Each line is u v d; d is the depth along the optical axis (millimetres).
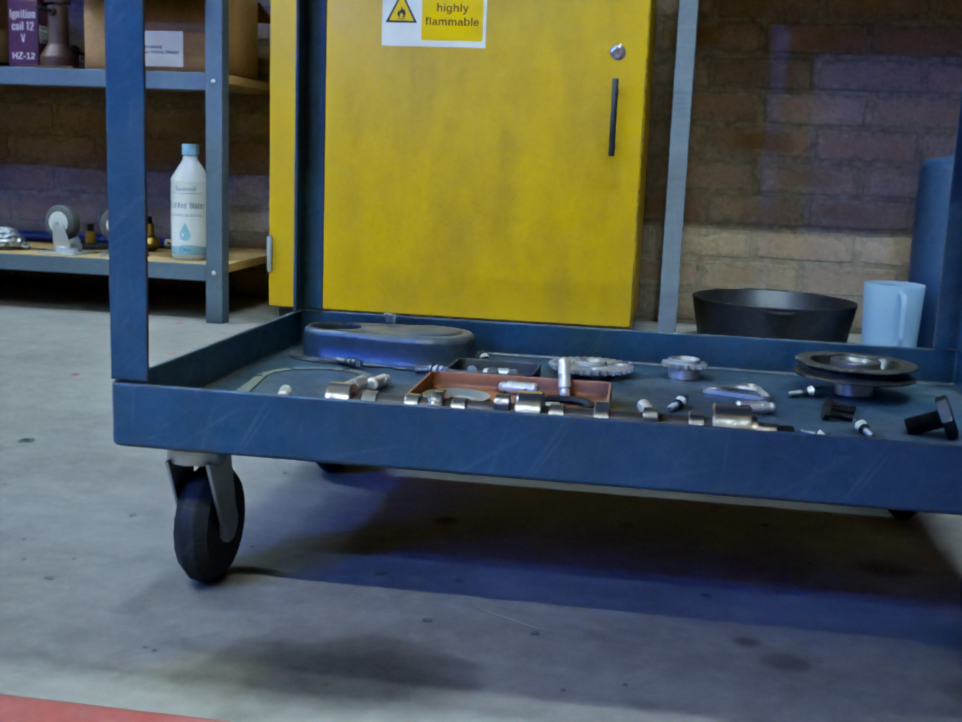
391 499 1194
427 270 2234
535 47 2130
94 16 2349
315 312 1292
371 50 2180
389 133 2201
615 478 810
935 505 777
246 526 1091
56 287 2808
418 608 910
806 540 1116
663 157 2567
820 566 1044
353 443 837
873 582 1008
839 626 908
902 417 1029
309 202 1268
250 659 807
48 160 2804
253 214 2741
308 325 1216
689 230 2583
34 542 1025
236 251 2638
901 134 2476
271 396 841
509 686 782
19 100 2790
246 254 2573
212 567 922
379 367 1165
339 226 2248
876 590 989
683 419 854
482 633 867
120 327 856
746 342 1220
